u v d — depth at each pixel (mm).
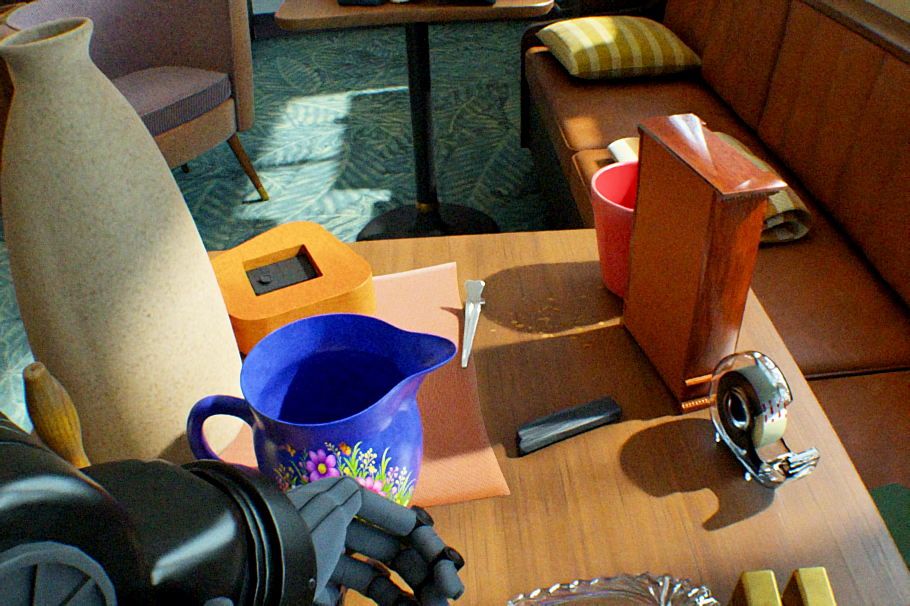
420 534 316
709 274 476
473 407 556
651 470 497
